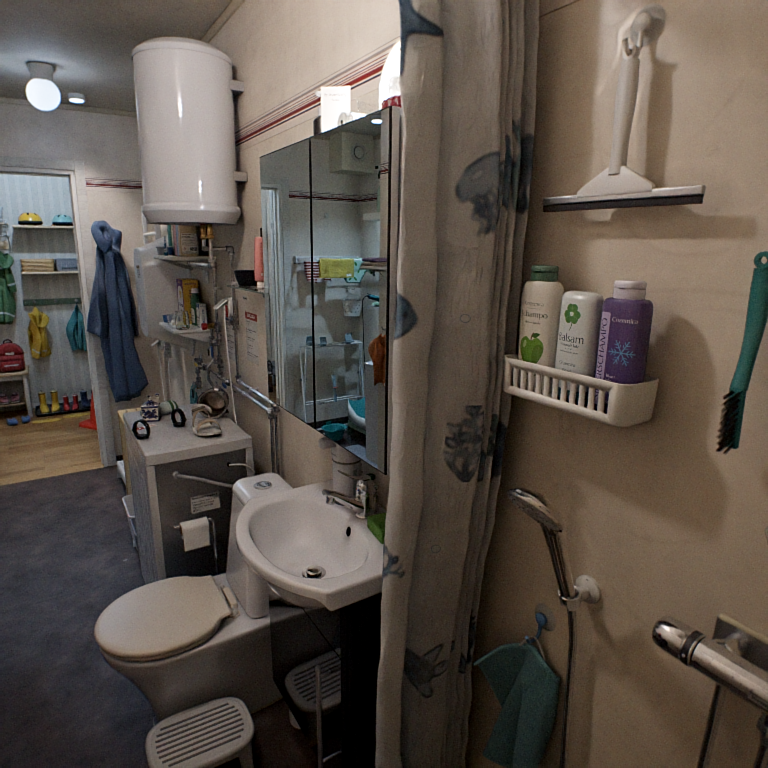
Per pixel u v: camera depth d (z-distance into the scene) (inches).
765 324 24.16
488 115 31.87
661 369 29.60
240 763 63.79
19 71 106.65
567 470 36.07
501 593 43.26
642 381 28.54
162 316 118.65
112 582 101.74
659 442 30.21
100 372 149.34
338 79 55.01
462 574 40.27
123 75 110.16
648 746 33.03
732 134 25.05
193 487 80.62
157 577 81.25
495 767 46.62
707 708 29.47
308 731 56.58
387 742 38.88
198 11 79.97
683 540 29.65
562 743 37.45
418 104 31.86
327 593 43.42
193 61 71.20
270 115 70.84
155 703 66.34
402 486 35.73
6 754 65.84
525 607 41.08
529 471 39.06
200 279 111.43
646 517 31.45
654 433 30.41
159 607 68.14
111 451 155.35
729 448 25.20
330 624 47.59
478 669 47.05
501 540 42.51
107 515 127.36
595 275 32.43
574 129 32.35
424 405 35.51
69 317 211.21
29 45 92.75
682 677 30.58
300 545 58.28
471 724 48.93
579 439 34.93
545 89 33.74
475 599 42.30
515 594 41.87
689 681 30.24
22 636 86.68
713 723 27.86
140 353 154.43
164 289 117.37
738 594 27.40
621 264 30.87
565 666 38.26
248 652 69.57
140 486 85.06
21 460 159.06
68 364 214.54
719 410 27.20
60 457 161.94
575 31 31.38
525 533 40.15
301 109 62.95
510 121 32.13
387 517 37.11
